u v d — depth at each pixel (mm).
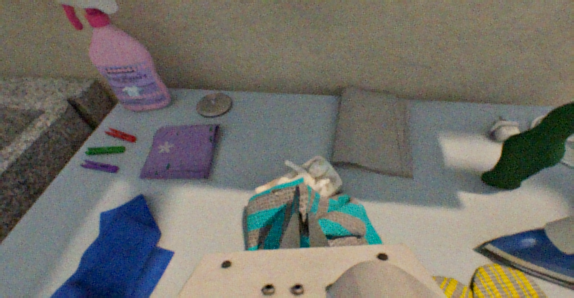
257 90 656
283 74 611
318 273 143
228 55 587
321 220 294
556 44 492
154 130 549
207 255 169
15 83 673
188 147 500
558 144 342
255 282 139
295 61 580
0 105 616
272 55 575
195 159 483
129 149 516
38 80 679
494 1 448
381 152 482
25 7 550
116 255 376
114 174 478
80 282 340
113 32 467
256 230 373
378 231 396
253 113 576
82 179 472
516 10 455
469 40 504
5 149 524
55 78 683
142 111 590
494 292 334
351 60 564
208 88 668
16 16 568
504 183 423
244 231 401
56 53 634
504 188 432
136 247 359
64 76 690
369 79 596
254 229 374
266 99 606
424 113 563
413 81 588
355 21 499
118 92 550
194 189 453
